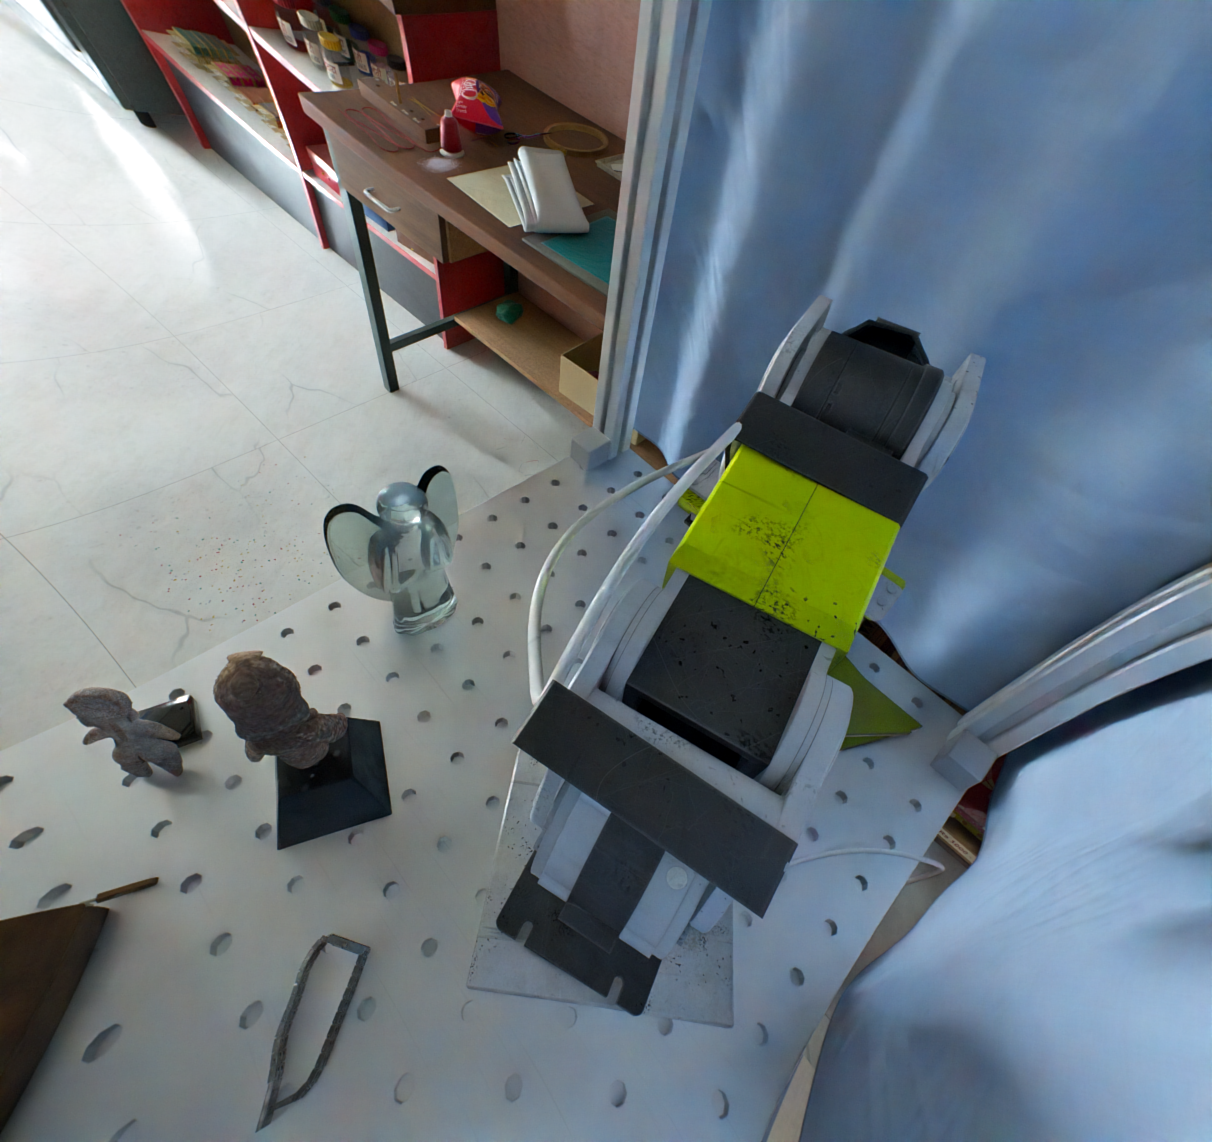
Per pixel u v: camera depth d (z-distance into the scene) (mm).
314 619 653
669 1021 500
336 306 2341
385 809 544
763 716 192
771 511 228
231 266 2391
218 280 2330
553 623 686
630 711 191
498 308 2090
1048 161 427
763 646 204
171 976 478
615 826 215
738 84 553
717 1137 462
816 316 282
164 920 495
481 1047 469
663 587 233
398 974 487
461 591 695
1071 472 503
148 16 2604
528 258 1234
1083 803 508
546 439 2070
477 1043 470
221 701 377
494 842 549
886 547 223
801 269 588
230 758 563
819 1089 471
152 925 493
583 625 195
